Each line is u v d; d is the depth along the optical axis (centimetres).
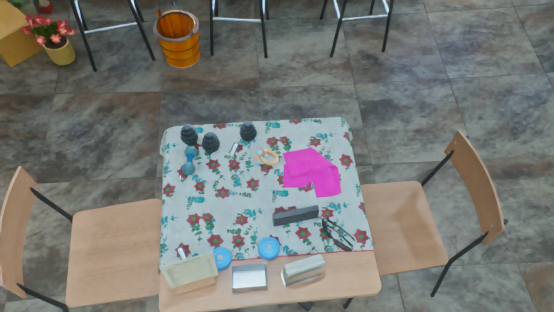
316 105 280.9
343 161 171.9
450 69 299.1
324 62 299.4
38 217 237.4
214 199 162.1
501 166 262.3
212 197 162.5
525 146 269.8
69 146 259.5
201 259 131.3
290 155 172.4
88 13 313.2
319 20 319.1
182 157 170.6
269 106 279.2
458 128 275.1
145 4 320.3
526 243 239.0
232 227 156.8
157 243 184.6
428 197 250.4
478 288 226.0
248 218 158.7
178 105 277.1
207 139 165.6
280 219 153.0
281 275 148.7
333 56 302.3
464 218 244.8
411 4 329.7
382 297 221.7
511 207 249.2
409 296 222.5
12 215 156.2
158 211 191.8
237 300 144.4
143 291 174.9
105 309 215.1
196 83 286.5
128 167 253.8
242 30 311.7
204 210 159.8
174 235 154.6
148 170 253.2
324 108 279.9
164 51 283.6
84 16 311.6
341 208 161.9
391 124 275.2
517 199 251.8
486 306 221.8
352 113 278.6
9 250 151.1
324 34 312.4
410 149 266.3
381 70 297.2
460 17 323.9
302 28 314.7
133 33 305.9
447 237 238.8
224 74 291.1
